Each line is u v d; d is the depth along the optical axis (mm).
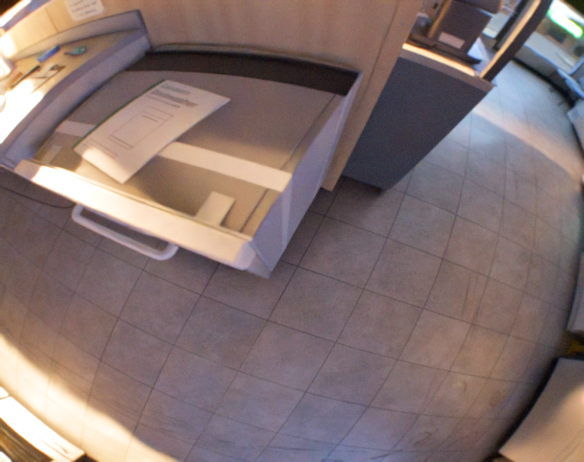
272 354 1077
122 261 1152
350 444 953
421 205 1287
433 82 495
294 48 478
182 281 1143
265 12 363
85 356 1011
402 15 281
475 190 1334
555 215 1337
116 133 397
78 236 1173
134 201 344
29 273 1100
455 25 314
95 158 382
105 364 1011
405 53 434
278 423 983
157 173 381
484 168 1383
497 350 1098
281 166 391
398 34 341
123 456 832
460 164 1376
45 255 1134
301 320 1121
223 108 420
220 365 1052
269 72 448
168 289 1131
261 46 493
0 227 1157
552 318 1147
